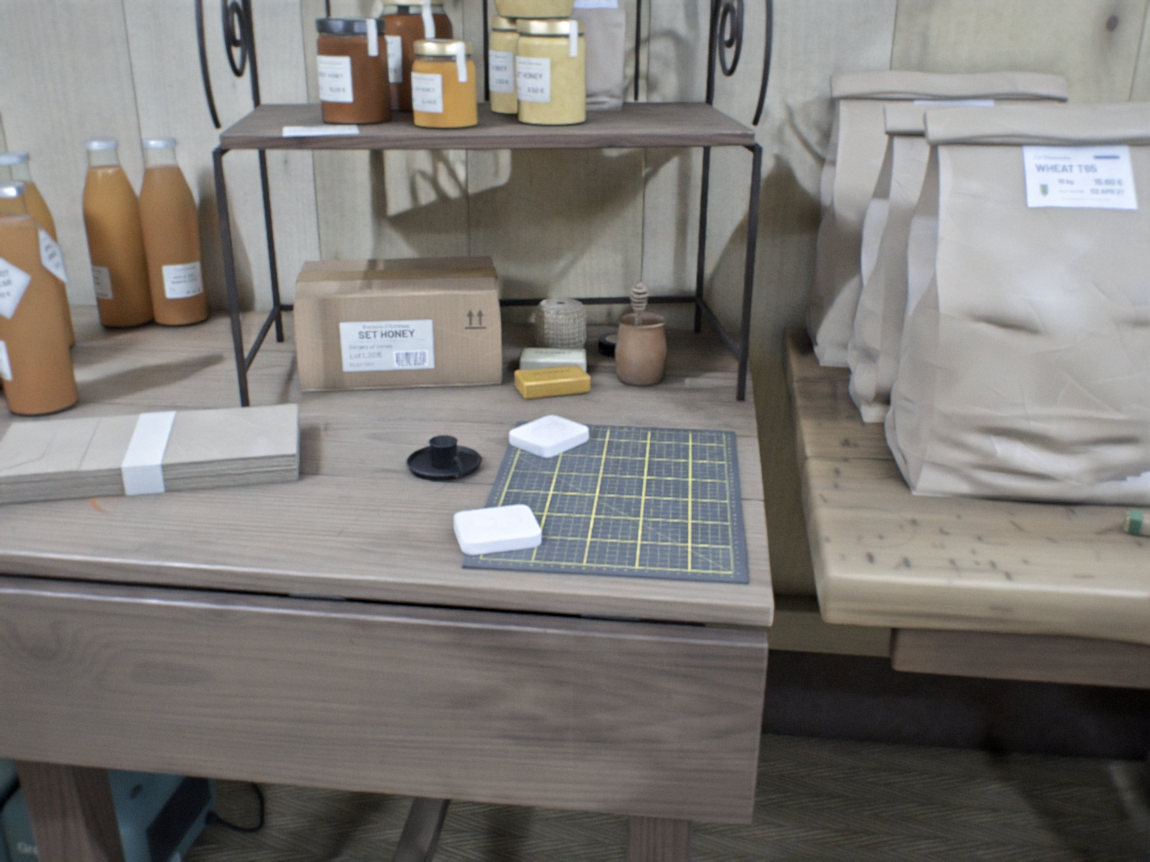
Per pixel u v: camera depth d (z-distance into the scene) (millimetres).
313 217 1757
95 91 1718
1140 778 1899
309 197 1745
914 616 1034
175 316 1718
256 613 1031
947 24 1543
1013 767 1925
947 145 1153
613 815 1811
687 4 1571
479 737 1058
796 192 1656
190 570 1053
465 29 1620
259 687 1065
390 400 1448
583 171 1681
